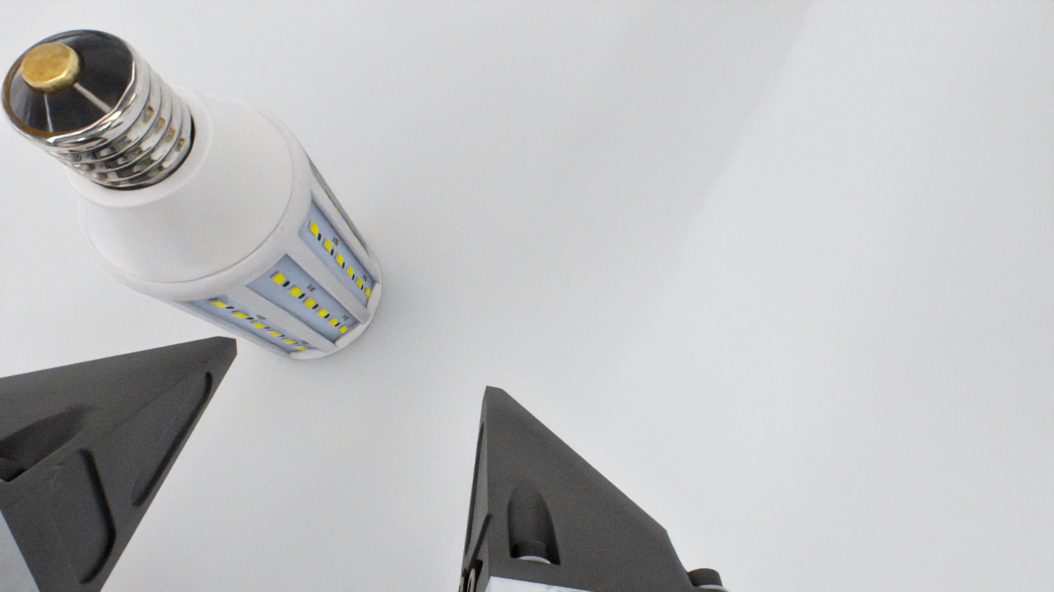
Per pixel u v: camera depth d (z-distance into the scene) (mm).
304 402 217
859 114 257
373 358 222
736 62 266
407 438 213
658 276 233
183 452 211
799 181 247
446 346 224
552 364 222
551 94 260
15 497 70
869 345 225
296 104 257
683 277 233
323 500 206
